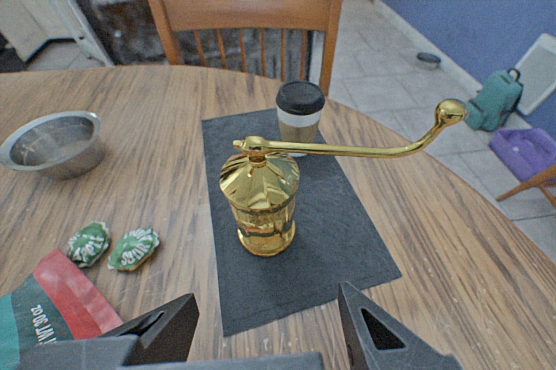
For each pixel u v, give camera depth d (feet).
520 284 0.866
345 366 0.718
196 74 1.743
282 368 0.201
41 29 6.948
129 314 0.797
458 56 6.176
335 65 6.765
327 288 0.841
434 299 0.833
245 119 1.411
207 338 0.758
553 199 3.218
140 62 2.508
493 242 0.964
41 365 0.214
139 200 1.073
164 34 1.721
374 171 1.189
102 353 0.220
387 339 0.316
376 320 0.325
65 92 1.591
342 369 0.713
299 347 0.746
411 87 6.099
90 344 0.229
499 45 5.142
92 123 1.185
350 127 1.393
